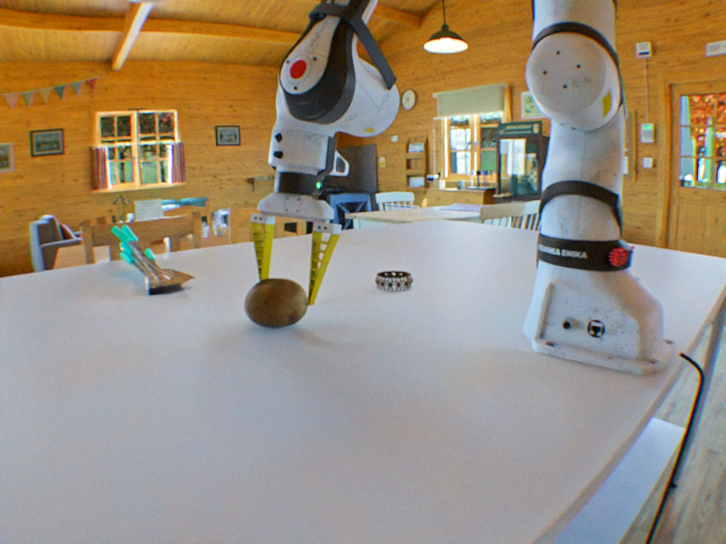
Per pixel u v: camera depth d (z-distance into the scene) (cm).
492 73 453.3
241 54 548.1
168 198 552.3
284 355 52.5
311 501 27.3
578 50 38.0
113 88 476.7
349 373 47.5
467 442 33.7
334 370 48.3
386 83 50.6
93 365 47.8
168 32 420.5
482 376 45.4
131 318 66.1
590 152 49.9
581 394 39.6
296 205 59.0
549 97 41.6
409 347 54.3
